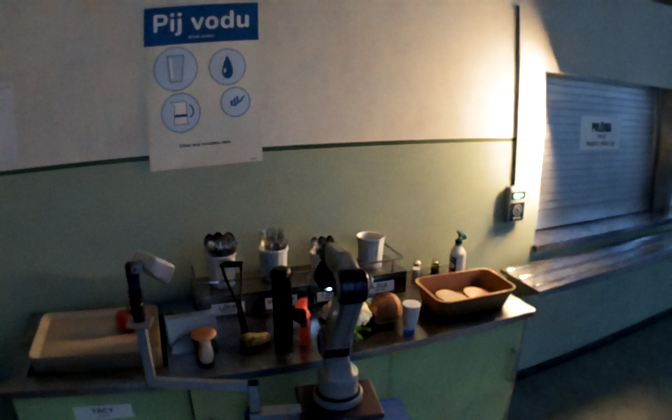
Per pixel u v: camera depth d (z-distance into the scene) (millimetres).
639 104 2772
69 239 1705
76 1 1500
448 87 2072
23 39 1465
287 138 1899
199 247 1888
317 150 1950
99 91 1619
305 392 1240
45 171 1614
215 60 1734
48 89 1547
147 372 1108
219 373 1434
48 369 1341
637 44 2430
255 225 1942
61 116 1590
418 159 2107
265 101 1835
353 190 2042
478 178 2236
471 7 2015
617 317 2949
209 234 1800
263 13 1746
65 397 1304
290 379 1523
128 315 1553
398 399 1536
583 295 2730
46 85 1541
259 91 1816
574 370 2728
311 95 1887
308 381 1547
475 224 2294
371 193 2073
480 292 1922
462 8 2002
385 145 2040
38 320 1659
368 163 2035
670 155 2822
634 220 2823
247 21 1734
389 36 1928
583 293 2725
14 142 1543
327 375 1161
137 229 1789
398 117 2029
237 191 1885
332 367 1175
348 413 1152
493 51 2104
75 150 1639
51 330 1530
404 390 1718
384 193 2093
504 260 2415
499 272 2423
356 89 1940
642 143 2864
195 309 1798
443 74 2049
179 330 1527
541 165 2568
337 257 1039
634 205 2964
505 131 2227
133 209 1767
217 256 1863
